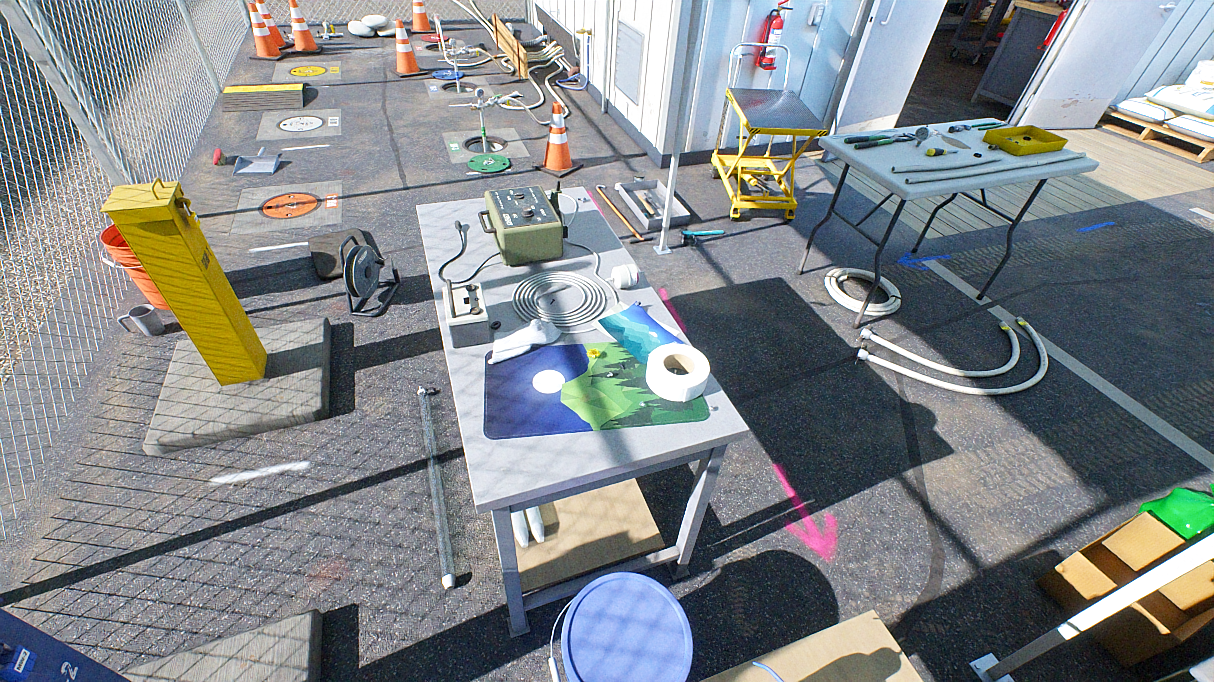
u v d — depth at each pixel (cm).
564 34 542.6
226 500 188.7
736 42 366.7
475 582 172.0
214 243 303.8
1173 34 506.3
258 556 174.8
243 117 436.8
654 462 122.0
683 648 127.0
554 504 175.0
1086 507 205.5
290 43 586.1
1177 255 350.0
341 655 155.1
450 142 424.2
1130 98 546.8
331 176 371.0
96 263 284.4
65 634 156.2
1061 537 195.5
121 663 151.5
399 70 536.6
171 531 179.7
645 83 408.3
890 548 188.4
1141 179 437.5
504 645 159.0
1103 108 506.8
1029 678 160.7
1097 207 397.0
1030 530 196.9
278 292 274.8
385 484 196.3
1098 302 306.6
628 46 424.7
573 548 164.3
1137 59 479.3
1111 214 389.0
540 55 606.9
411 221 333.1
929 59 689.1
